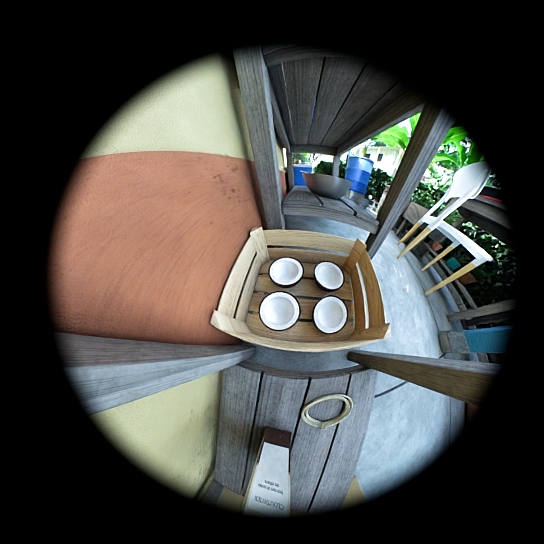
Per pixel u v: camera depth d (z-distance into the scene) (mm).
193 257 105
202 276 132
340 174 1186
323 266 312
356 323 232
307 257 363
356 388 71
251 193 216
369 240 296
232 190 137
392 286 284
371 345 189
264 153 94
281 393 98
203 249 124
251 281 323
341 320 217
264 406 76
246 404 76
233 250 219
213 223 129
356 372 97
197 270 118
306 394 93
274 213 291
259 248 332
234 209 175
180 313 80
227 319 184
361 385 72
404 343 125
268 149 84
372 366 85
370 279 196
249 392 97
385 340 175
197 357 57
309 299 324
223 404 66
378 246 267
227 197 134
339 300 243
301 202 251
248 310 323
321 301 249
